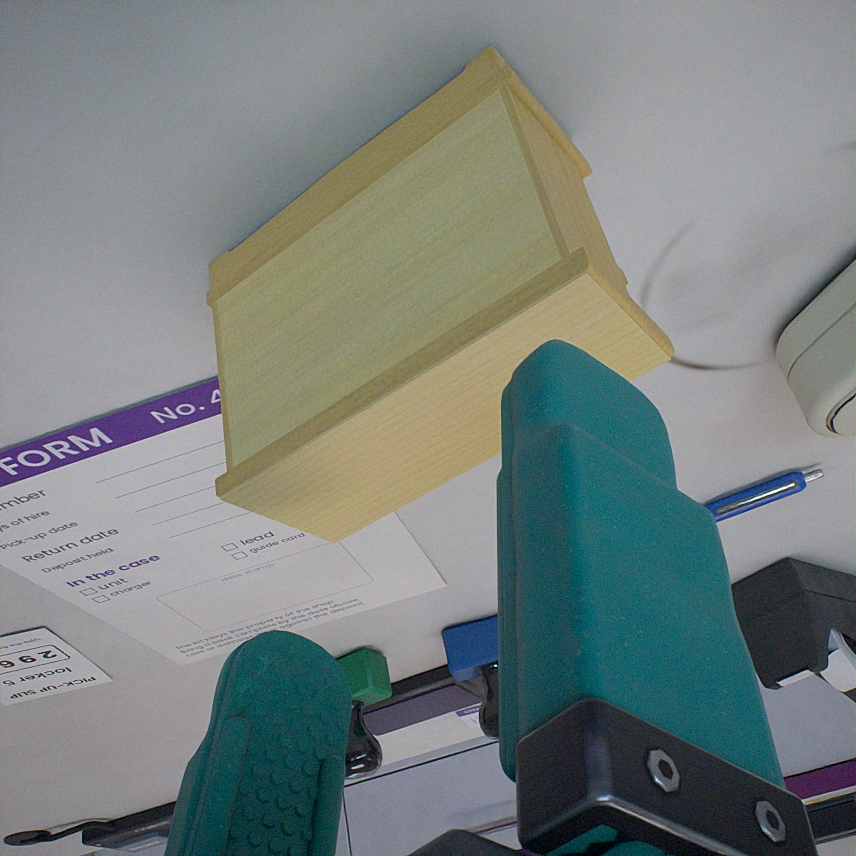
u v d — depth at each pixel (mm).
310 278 225
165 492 345
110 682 490
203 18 196
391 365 198
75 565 378
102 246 242
